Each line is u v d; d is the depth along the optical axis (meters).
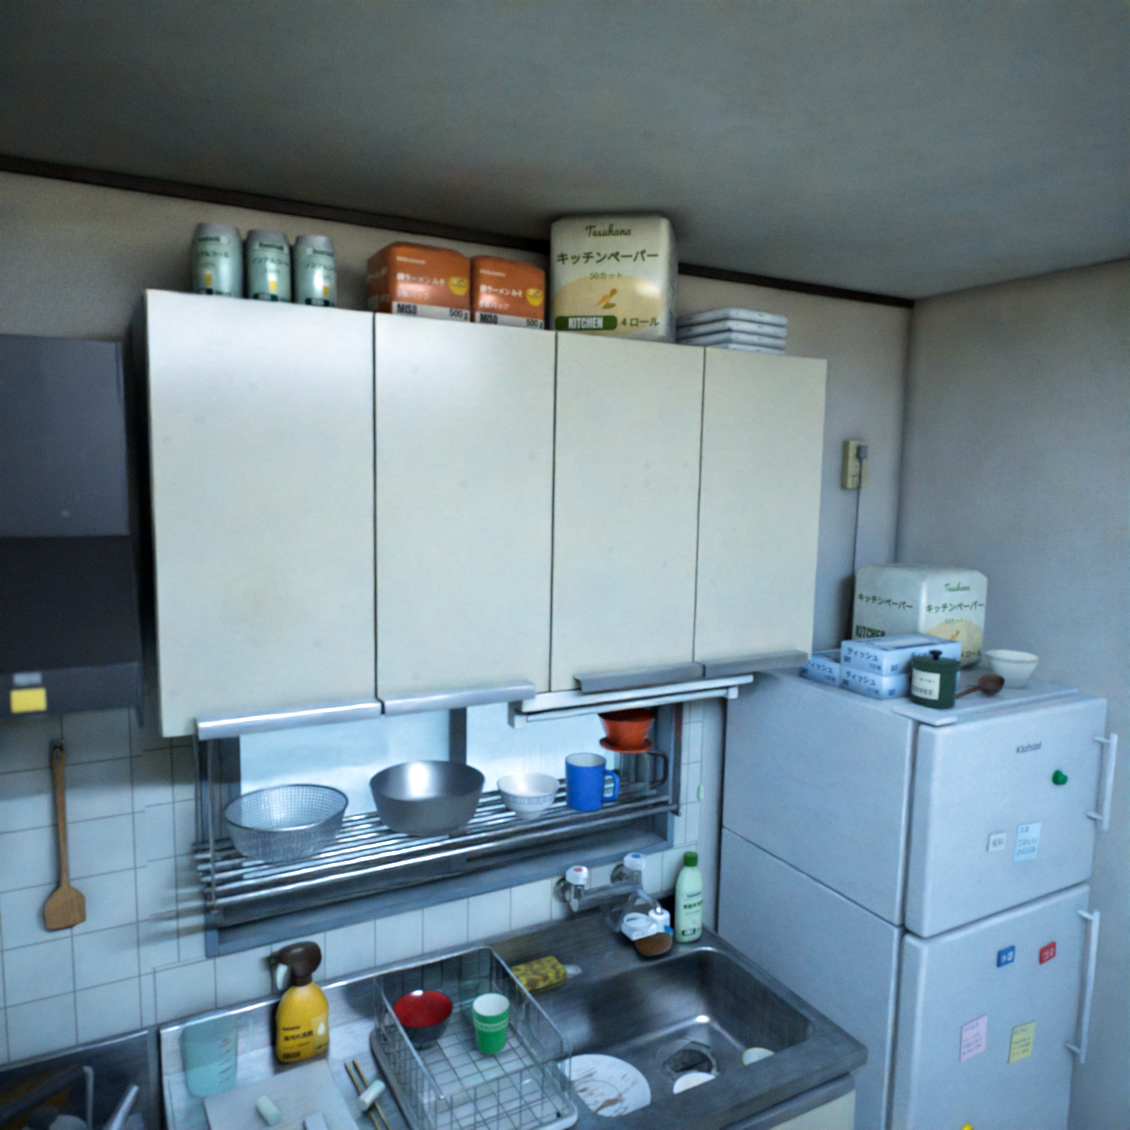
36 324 1.359
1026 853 1.727
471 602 1.387
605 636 1.517
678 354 1.524
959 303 2.149
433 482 1.334
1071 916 1.835
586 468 1.461
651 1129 1.460
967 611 1.994
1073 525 1.922
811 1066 1.622
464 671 1.395
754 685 1.992
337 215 1.547
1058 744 1.741
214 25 0.904
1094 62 0.947
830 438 2.192
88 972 1.498
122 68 1.008
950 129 1.139
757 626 1.683
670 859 2.093
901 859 1.648
